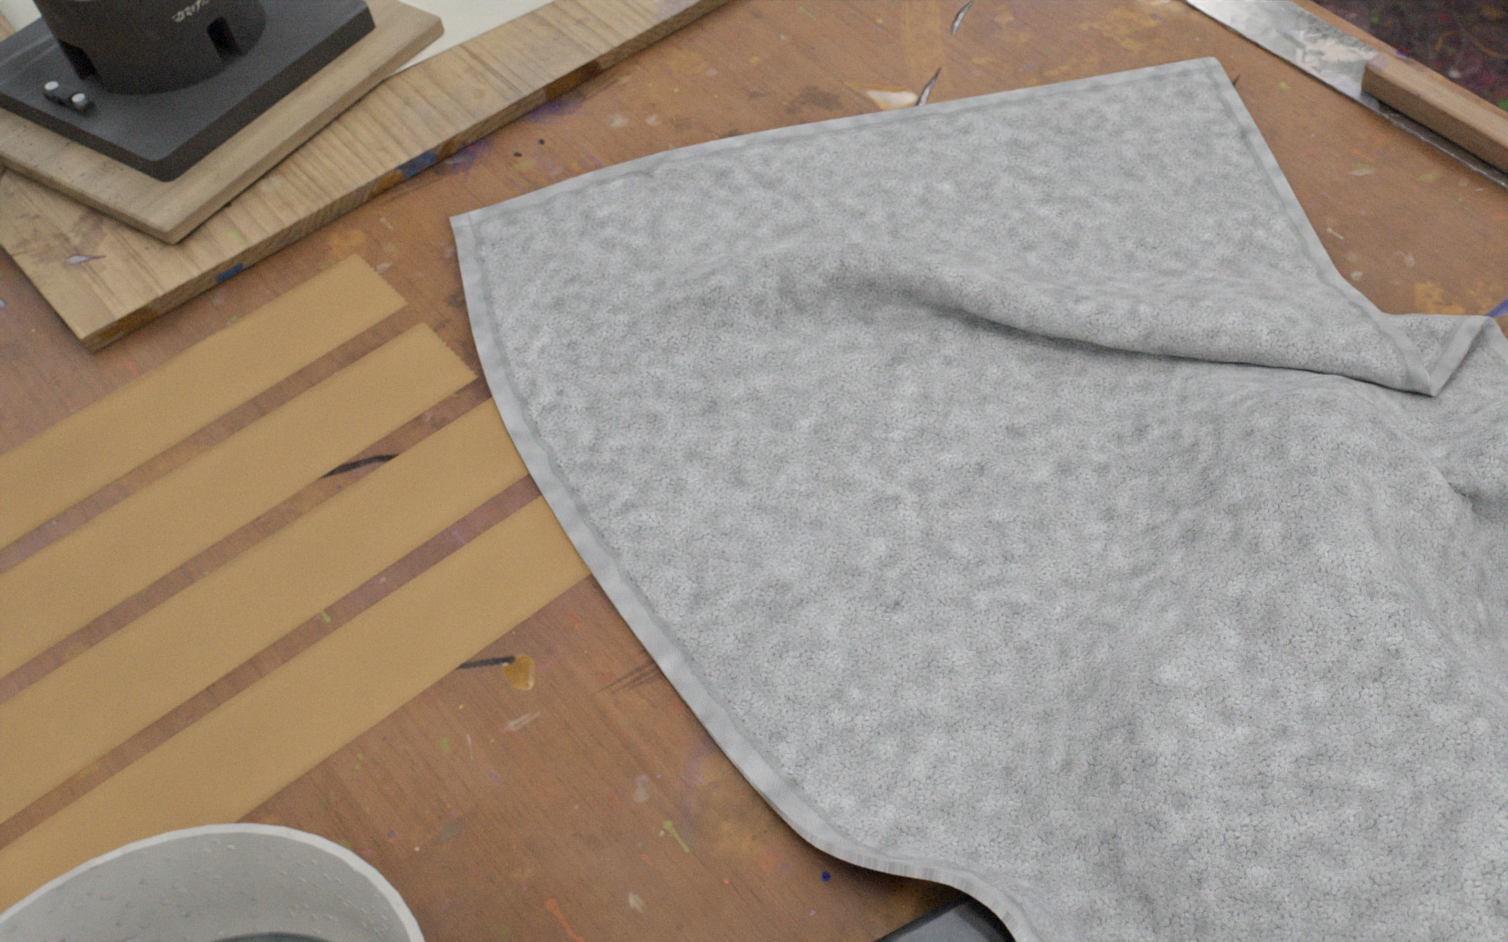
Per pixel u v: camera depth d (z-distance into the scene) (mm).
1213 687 553
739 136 805
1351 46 882
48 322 703
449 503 645
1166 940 517
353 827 550
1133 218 776
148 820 548
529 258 739
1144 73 855
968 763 572
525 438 665
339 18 802
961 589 624
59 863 536
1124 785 535
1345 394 634
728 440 669
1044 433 680
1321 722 537
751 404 683
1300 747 532
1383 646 545
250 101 761
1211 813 521
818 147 802
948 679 596
